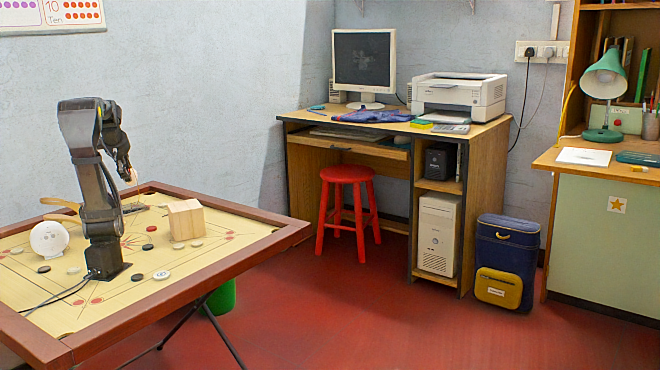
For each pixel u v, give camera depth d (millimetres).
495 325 2050
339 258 2651
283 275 2493
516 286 2064
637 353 1861
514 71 2325
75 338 989
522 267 2059
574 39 1848
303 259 2651
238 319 2140
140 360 1900
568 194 2008
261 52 2414
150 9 1912
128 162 1634
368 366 1832
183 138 2133
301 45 2637
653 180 1434
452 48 2469
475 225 2217
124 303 1142
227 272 1256
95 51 1770
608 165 1578
